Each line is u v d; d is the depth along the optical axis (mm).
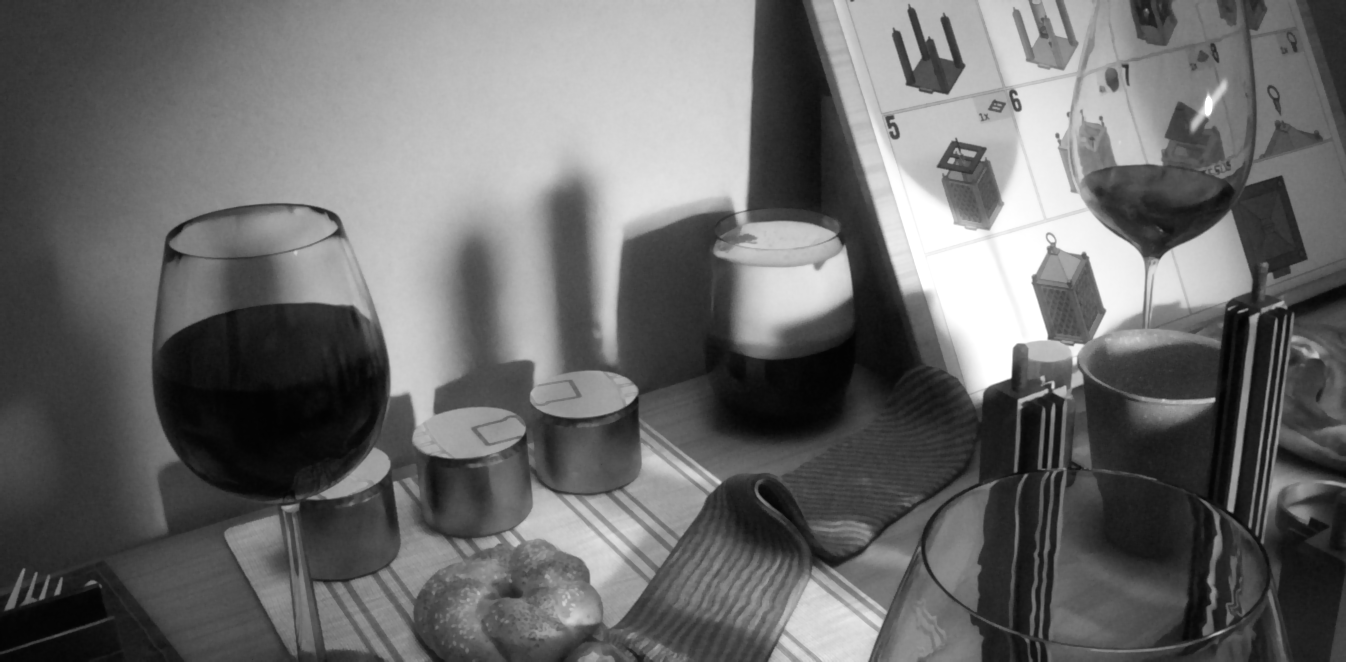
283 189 787
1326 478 819
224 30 743
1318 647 440
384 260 833
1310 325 908
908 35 911
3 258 717
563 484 828
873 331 962
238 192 774
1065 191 949
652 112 901
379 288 837
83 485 775
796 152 971
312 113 783
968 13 937
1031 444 539
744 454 874
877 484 825
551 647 669
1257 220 1031
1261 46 1066
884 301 944
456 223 851
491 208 861
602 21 863
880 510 798
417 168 827
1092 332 940
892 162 888
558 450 821
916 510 807
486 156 849
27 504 761
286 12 758
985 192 918
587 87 871
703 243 952
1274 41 1074
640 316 943
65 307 741
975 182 915
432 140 827
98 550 790
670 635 692
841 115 884
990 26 943
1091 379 711
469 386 889
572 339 920
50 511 769
